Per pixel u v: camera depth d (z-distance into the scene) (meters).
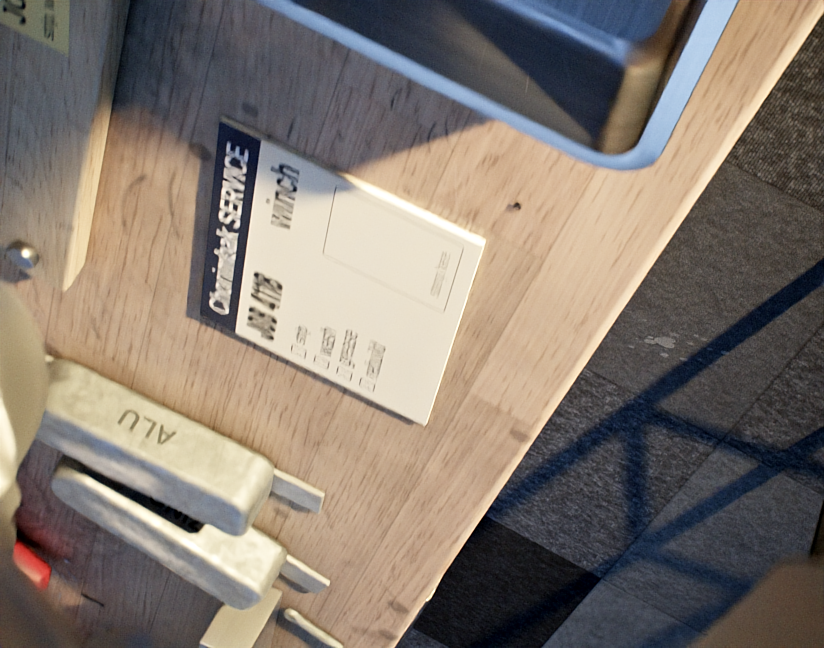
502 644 3.384
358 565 1.053
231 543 1.061
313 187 0.793
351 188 0.782
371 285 0.830
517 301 0.797
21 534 1.230
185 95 0.786
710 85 0.651
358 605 1.093
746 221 2.243
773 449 2.573
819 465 2.555
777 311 2.345
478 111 0.714
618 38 0.650
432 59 0.649
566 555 3.039
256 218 0.829
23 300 0.984
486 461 0.907
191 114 0.794
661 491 2.773
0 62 0.789
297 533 1.055
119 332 0.966
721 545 2.816
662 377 2.555
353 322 0.859
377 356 0.873
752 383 2.480
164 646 1.273
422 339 0.845
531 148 0.717
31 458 1.132
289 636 1.170
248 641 1.107
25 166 0.843
